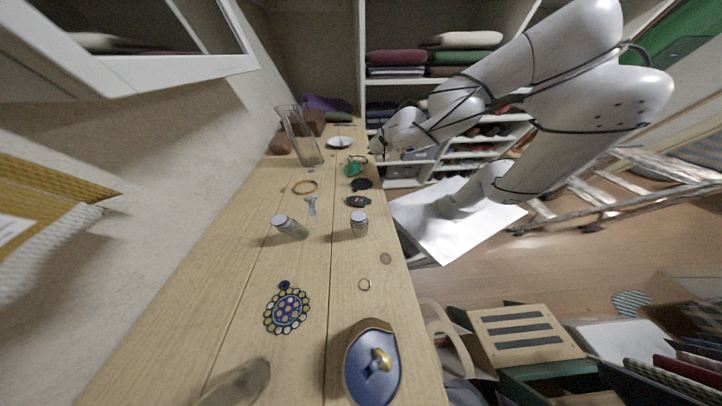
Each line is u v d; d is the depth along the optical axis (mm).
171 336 194
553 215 1001
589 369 521
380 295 225
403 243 900
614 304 850
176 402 157
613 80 146
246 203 366
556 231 1202
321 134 671
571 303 858
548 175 223
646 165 722
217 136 365
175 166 273
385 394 128
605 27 155
